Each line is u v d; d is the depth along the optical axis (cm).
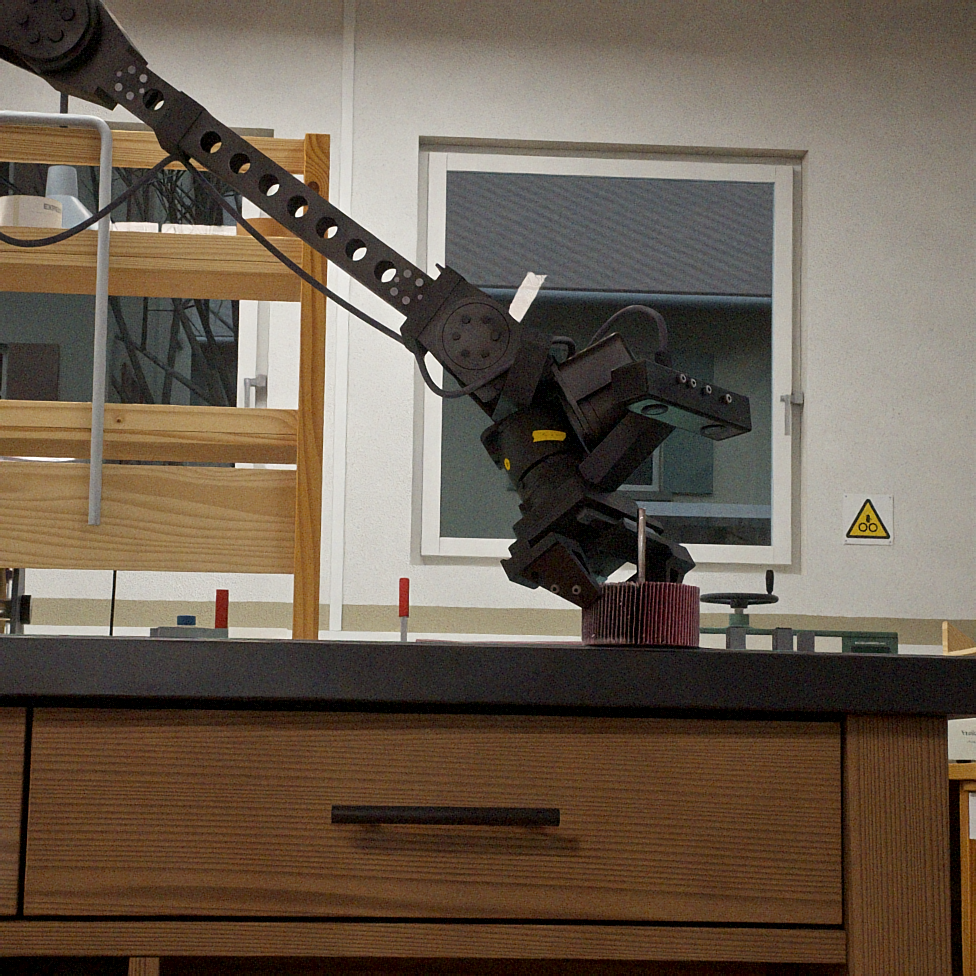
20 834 164.2
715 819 168.6
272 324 681.1
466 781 167.3
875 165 702.9
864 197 701.5
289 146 432.7
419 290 177.5
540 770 167.8
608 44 699.6
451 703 165.2
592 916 167.0
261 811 165.7
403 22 694.6
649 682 165.3
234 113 687.0
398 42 693.8
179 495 423.8
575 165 699.7
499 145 700.9
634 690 165.1
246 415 426.5
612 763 168.3
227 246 429.6
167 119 181.4
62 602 666.8
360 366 682.1
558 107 696.1
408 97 692.3
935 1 710.1
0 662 161.4
